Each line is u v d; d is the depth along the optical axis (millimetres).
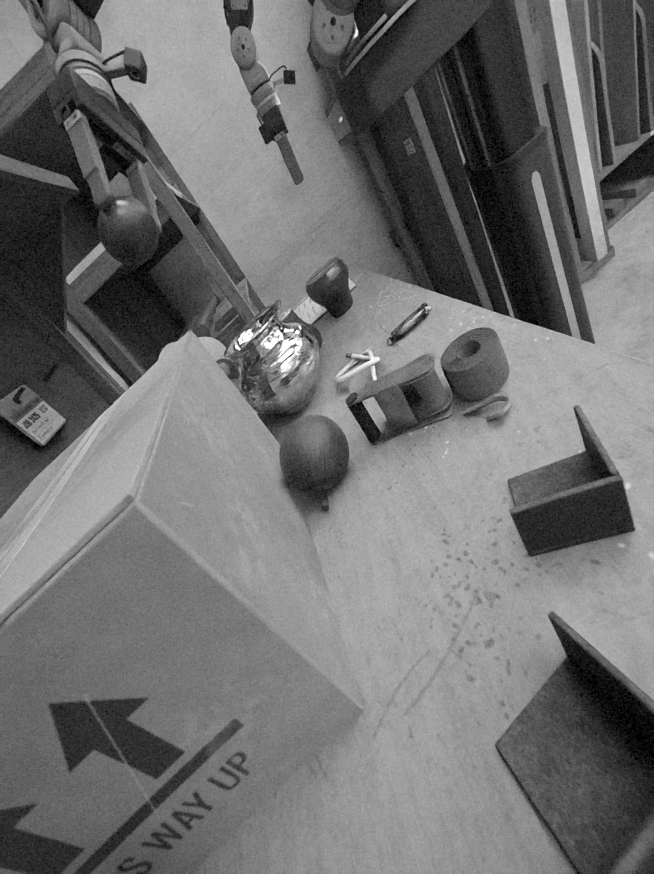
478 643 229
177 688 195
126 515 157
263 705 217
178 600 178
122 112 1529
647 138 1854
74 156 1519
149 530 162
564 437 283
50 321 955
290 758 239
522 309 1069
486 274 1734
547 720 185
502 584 243
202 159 1974
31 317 938
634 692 146
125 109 1528
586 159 1594
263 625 197
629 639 189
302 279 2308
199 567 175
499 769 188
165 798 219
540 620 217
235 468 297
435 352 475
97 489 197
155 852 231
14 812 191
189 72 1841
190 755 214
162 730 202
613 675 152
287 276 2282
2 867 200
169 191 1136
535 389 332
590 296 1738
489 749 195
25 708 174
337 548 358
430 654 242
